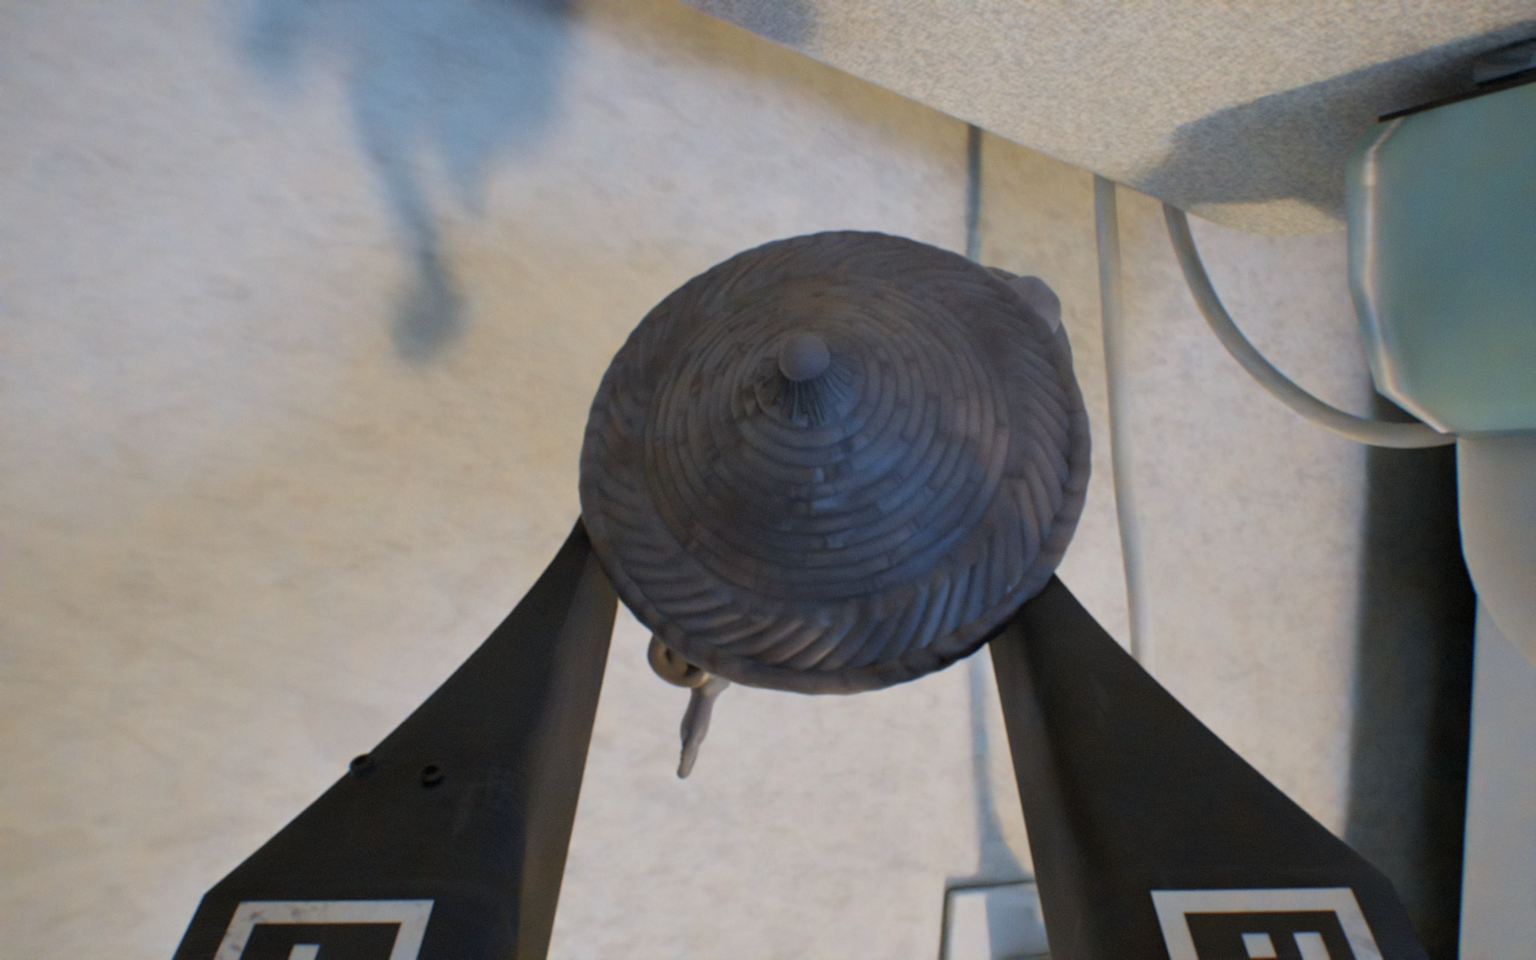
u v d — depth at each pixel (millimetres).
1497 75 231
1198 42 243
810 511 137
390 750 120
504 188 284
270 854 109
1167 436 431
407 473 270
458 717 124
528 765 120
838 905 340
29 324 228
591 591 150
